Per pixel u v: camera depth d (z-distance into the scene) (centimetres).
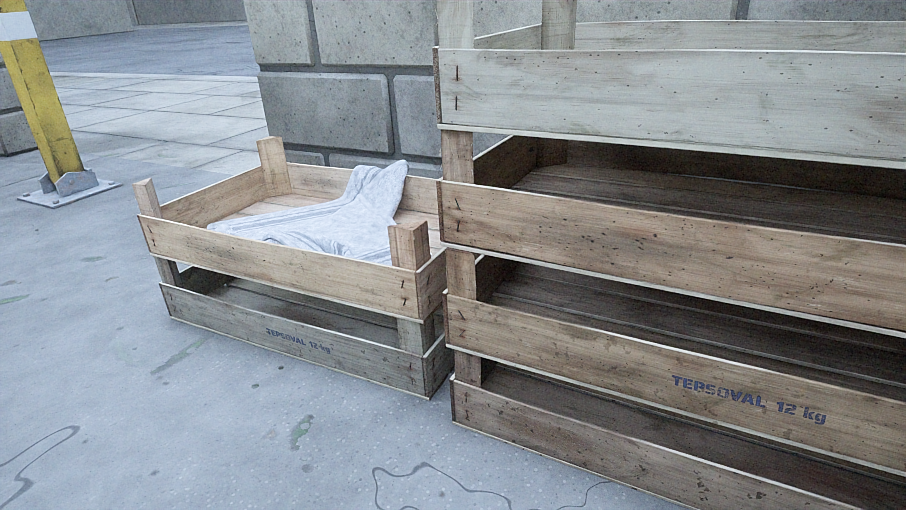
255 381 72.6
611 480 55.2
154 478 58.3
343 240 79.8
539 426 56.9
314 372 73.8
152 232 79.7
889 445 39.5
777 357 53.1
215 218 92.4
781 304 39.4
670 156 66.8
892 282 35.2
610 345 47.5
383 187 91.1
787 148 34.9
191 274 90.0
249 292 93.9
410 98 102.5
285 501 55.0
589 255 45.5
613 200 61.3
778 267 38.4
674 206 58.3
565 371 51.3
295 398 69.2
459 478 56.6
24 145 198.3
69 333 85.5
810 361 52.0
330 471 58.3
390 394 69.1
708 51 34.8
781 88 33.7
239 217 94.1
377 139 109.9
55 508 55.2
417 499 54.5
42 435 64.9
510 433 59.5
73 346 82.1
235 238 70.9
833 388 39.7
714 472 48.4
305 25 107.0
